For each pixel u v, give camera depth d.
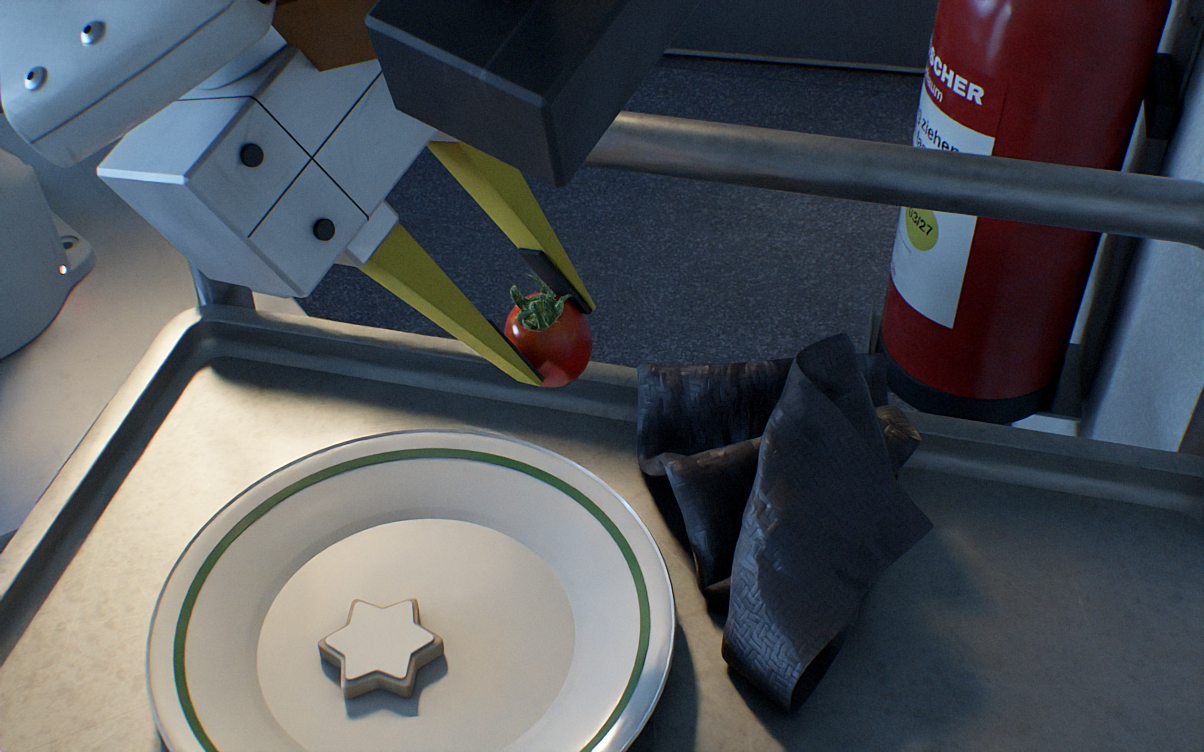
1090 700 0.501
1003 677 0.508
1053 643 0.519
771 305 1.989
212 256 0.402
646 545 0.531
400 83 0.301
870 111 2.361
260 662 0.510
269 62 0.374
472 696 0.499
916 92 2.404
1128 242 1.125
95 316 0.878
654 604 0.512
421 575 0.540
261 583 0.533
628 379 0.604
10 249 0.839
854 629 0.525
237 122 0.364
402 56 0.290
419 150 0.401
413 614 0.516
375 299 2.007
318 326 0.631
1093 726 0.493
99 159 1.007
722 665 0.513
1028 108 0.996
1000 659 0.514
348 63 0.360
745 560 0.497
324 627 0.522
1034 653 0.516
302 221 0.380
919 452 0.586
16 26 0.328
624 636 0.507
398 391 0.623
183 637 0.505
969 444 0.578
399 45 0.286
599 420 0.608
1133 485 0.571
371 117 0.389
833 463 0.502
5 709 0.502
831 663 0.492
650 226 2.129
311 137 0.378
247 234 0.370
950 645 0.519
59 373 0.839
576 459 0.591
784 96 2.398
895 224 2.127
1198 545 0.553
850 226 2.124
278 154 0.372
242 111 0.365
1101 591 0.537
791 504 0.496
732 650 0.501
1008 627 0.525
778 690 0.487
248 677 0.503
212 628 0.513
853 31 2.401
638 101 2.391
